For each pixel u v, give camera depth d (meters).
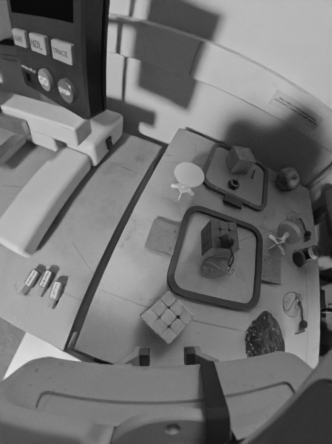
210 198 0.437
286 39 0.323
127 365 0.112
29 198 0.321
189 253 0.354
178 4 0.306
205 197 0.433
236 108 0.511
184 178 0.357
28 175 0.407
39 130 0.266
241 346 0.292
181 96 0.517
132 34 0.346
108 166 0.506
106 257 0.468
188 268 0.338
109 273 0.289
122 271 0.298
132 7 0.318
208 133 0.609
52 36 0.112
